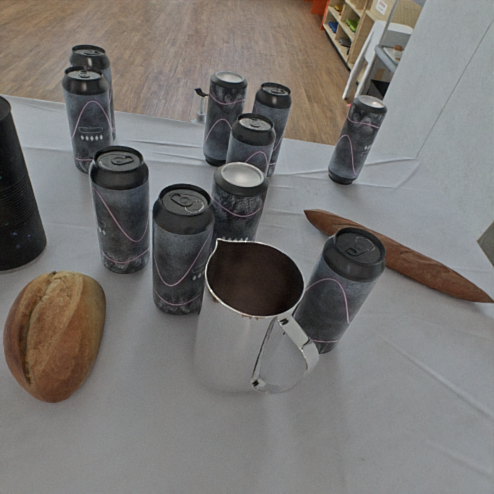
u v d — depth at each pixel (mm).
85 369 371
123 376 414
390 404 444
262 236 620
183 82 2928
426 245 678
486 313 578
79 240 546
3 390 383
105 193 413
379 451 402
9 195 421
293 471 374
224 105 646
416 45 1870
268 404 419
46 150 687
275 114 638
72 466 346
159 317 476
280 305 404
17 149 412
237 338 333
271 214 663
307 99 3107
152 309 483
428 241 688
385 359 488
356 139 697
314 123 2790
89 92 552
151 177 685
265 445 387
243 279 413
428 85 1725
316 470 378
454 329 545
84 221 575
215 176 431
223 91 630
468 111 1435
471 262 665
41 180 627
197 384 422
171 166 718
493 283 634
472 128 1403
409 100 1879
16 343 352
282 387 384
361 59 2998
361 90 2852
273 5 5531
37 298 378
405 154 1863
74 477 340
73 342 361
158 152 747
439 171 1575
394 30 2651
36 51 2883
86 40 3229
